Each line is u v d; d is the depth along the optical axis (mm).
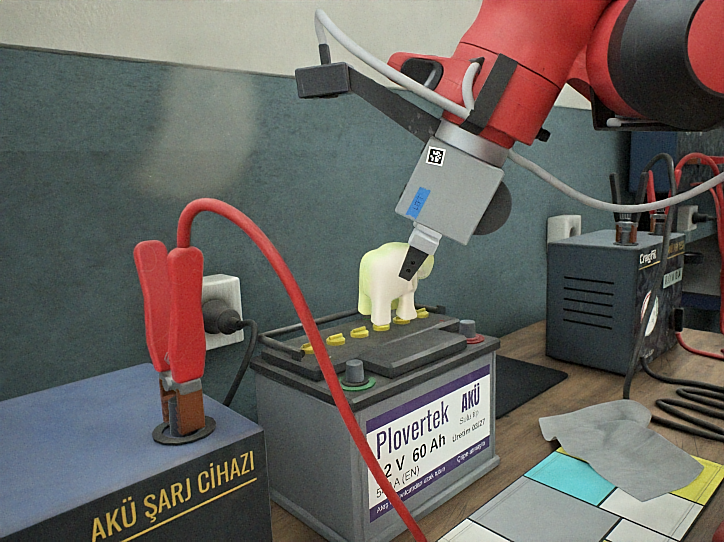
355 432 329
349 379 517
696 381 886
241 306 741
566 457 682
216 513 334
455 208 425
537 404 843
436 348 575
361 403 494
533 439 737
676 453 642
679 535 533
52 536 270
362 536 519
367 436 509
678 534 534
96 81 589
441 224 430
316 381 533
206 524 330
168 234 661
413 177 423
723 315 1136
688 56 301
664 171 1457
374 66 377
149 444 336
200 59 666
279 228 771
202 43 666
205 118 678
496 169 414
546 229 1295
